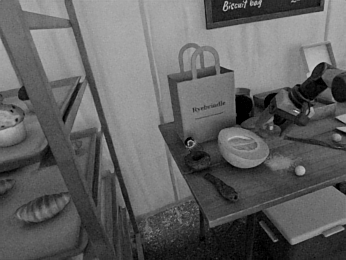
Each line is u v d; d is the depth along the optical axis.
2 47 0.885
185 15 1.022
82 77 0.995
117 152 1.166
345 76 0.428
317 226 0.980
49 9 0.873
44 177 0.721
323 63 0.522
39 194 0.646
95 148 0.806
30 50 0.279
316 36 1.229
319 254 1.054
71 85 0.845
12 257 0.467
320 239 0.998
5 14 0.258
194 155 0.735
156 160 1.253
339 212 1.026
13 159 0.339
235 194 0.568
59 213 0.566
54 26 0.546
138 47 1.019
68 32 0.917
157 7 0.981
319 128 0.839
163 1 0.978
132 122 1.126
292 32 1.189
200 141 0.862
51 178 0.711
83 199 0.376
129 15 0.961
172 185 1.349
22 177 0.739
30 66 0.285
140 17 0.977
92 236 0.410
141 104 1.114
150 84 1.097
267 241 1.170
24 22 0.276
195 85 0.774
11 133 0.419
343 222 0.995
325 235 0.960
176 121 0.914
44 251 0.471
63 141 0.332
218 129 0.864
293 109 0.594
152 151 1.225
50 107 0.309
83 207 0.382
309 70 1.083
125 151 1.172
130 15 0.962
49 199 0.546
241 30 1.099
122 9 0.943
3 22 0.261
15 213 0.541
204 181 0.668
